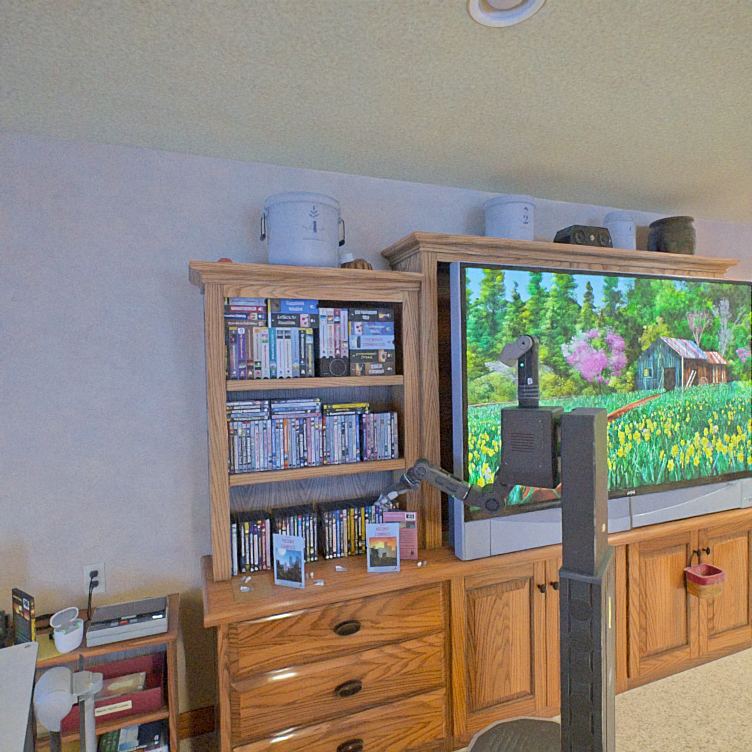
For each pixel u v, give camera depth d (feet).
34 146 5.785
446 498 7.780
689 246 8.443
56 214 5.876
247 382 5.790
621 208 9.051
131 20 3.920
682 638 7.503
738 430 7.954
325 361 6.225
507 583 6.364
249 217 6.687
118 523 6.163
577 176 7.444
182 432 6.419
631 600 7.106
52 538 5.908
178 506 6.413
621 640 7.048
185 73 4.645
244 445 5.875
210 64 4.516
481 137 6.097
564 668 4.259
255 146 6.214
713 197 8.527
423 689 5.938
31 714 3.467
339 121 5.625
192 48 4.284
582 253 7.312
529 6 3.871
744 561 8.000
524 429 4.524
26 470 5.803
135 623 5.278
